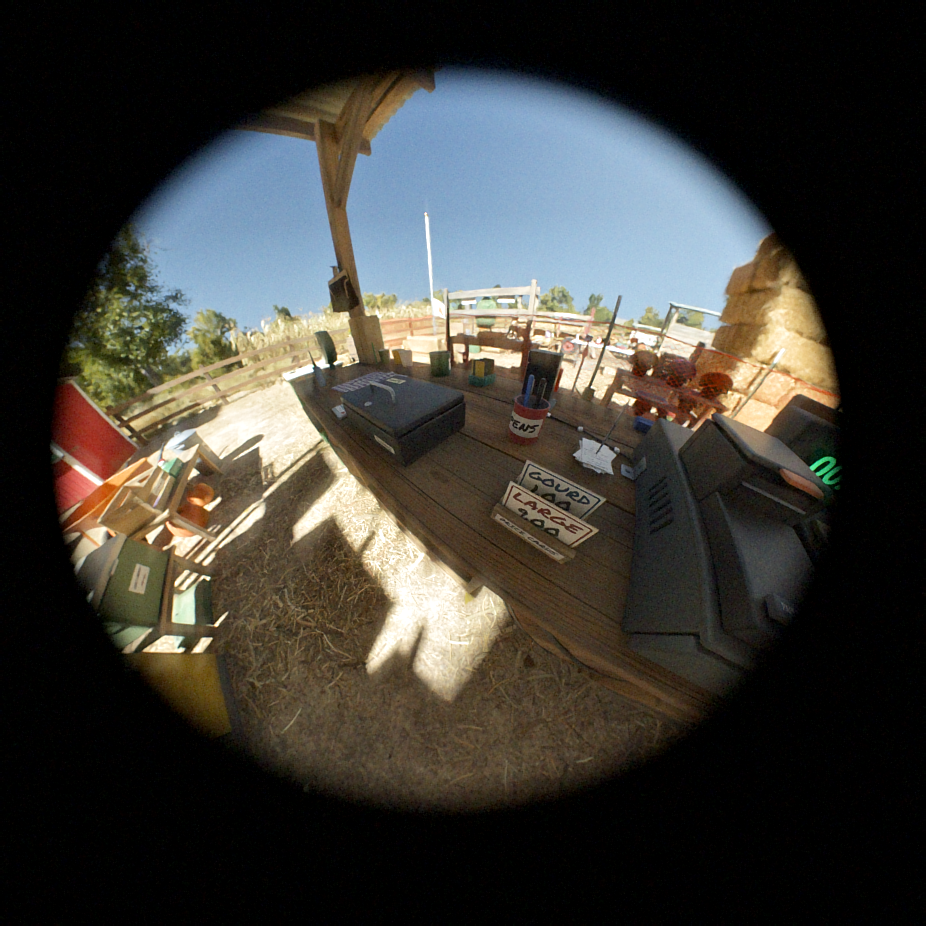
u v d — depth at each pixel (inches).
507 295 73.30
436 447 14.03
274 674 15.45
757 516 2.55
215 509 42.72
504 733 11.45
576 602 5.40
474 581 15.43
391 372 30.81
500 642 22.65
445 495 10.41
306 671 17.16
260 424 92.97
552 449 13.22
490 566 7.09
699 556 3.12
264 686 13.44
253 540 36.42
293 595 27.63
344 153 13.17
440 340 128.00
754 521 2.49
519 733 11.18
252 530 38.76
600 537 7.45
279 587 28.40
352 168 16.10
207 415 122.02
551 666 18.33
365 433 15.05
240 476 56.30
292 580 30.14
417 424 11.27
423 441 12.49
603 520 8.17
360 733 11.13
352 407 13.71
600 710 11.31
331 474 57.82
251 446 73.56
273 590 27.62
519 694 15.72
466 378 27.21
